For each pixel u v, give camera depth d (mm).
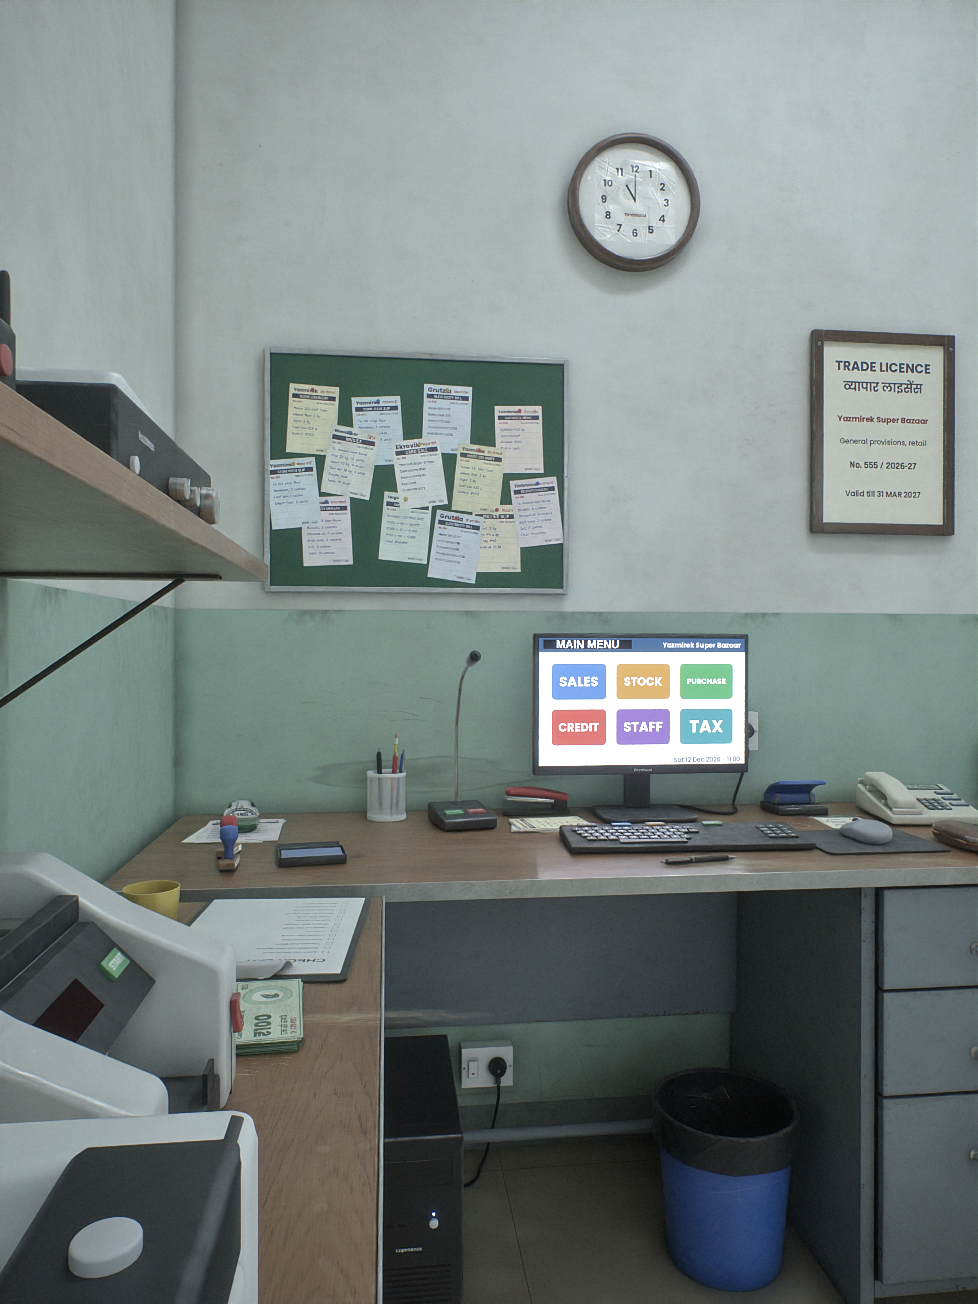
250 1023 844
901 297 2144
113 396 658
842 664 2127
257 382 1966
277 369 1957
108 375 743
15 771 1106
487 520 2010
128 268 1591
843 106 2125
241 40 1960
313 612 1981
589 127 2053
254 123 1964
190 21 1948
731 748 1956
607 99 2058
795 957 1749
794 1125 1599
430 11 2009
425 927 1959
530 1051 2041
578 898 2000
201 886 1366
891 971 1492
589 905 2003
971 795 2167
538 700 1906
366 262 1994
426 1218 1412
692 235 2082
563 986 1996
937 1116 1502
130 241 1603
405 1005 1955
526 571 2023
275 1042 807
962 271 2162
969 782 2166
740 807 2048
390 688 2001
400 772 1908
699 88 2083
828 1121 1617
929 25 2150
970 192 2164
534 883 1407
